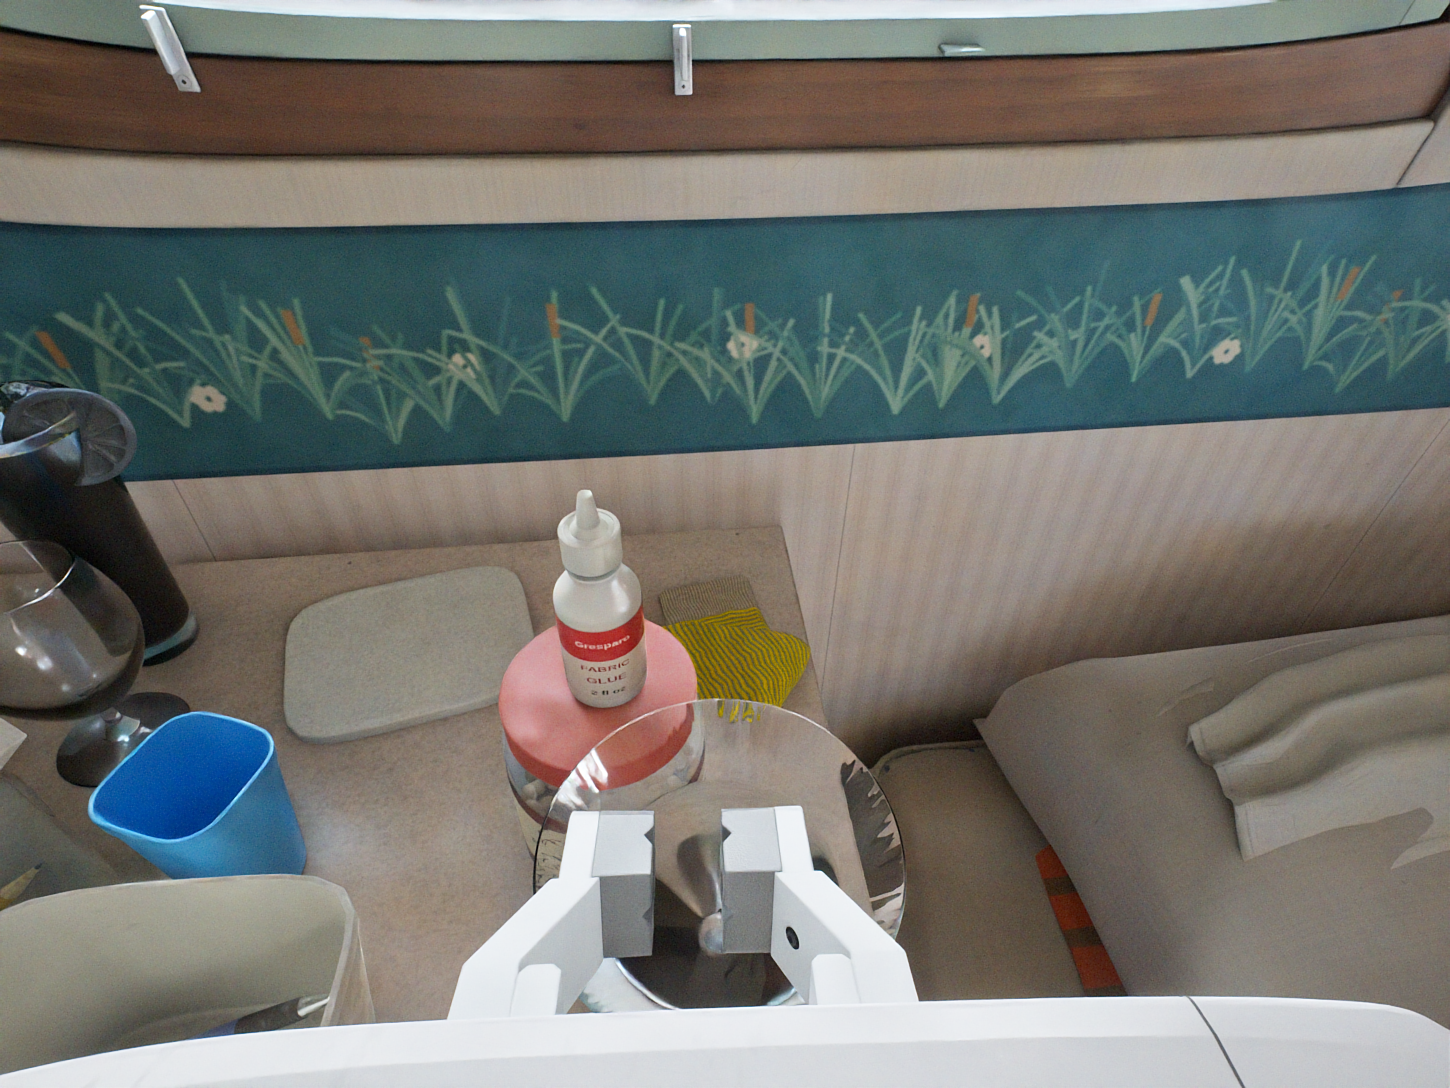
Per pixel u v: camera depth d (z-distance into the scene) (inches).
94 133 19.97
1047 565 33.67
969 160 22.17
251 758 18.32
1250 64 21.84
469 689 22.75
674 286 24.12
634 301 24.28
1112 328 26.79
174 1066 4.14
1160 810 27.03
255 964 16.59
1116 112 22.15
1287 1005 4.55
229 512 27.48
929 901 32.00
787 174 21.84
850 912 5.34
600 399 26.26
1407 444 31.59
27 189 20.33
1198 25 21.10
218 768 18.65
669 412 26.86
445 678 22.99
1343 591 36.89
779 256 23.91
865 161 21.86
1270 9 21.14
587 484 28.37
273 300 23.13
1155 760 27.95
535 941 5.09
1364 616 38.23
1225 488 32.00
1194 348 27.66
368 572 26.16
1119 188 23.16
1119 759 28.51
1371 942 23.15
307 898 15.36
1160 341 27.33
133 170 20.19
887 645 35.83
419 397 25.53
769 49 20.25
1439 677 27.30
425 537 29.07
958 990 29.73
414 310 23.74
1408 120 23.39
